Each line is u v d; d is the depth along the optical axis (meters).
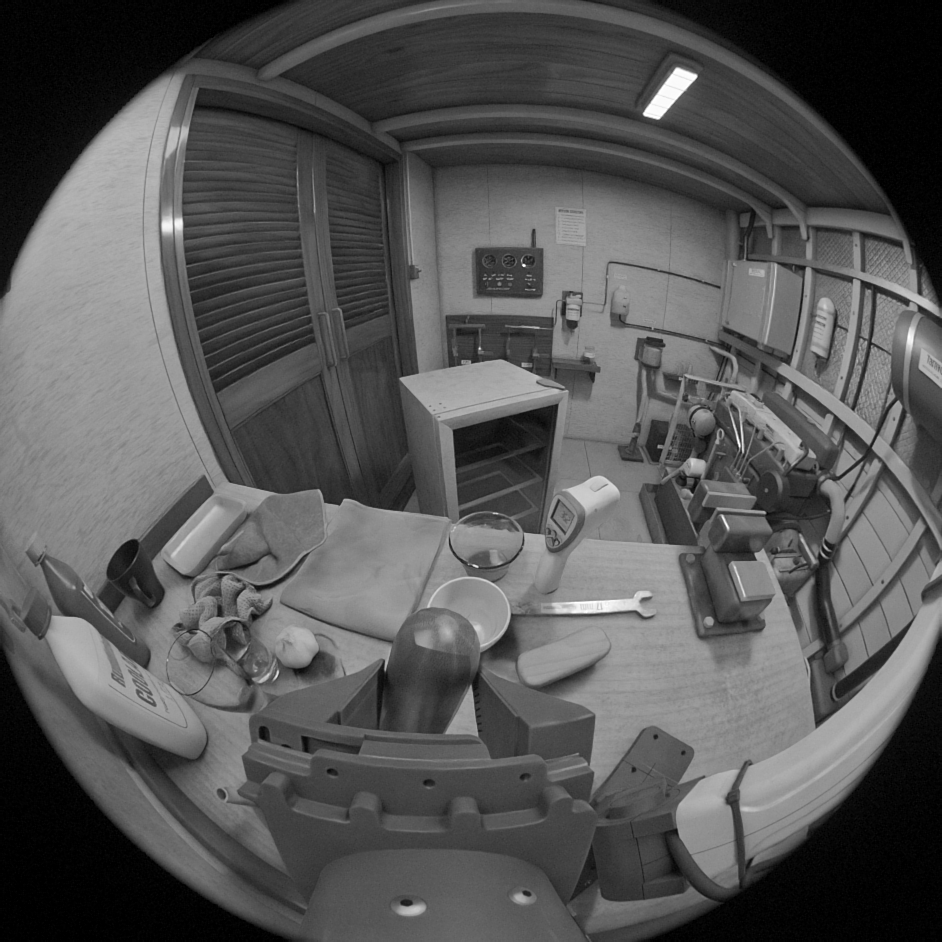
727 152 0.420
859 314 0.343
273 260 0.687
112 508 0.292
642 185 1.176
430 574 0.375
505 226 1.598
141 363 0.329
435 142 0.948
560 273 1.714
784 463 0.696
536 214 1.505
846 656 0.302
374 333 1.377
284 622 0.308
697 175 0.723
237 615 0.297
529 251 1.625
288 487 0.952
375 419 1.536
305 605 0.321
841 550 0.548
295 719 0.050
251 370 0.732
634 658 0.261
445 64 0.338
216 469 0.573
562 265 1.678
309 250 0.807
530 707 0.073
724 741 0.148
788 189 0.359
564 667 0.237
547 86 0.436
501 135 0.882
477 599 0.306
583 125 0.681
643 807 0.073
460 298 1.963
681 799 0.062
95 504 0.251
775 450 0.787
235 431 0.701
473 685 0.121
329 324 0.974
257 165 0.433
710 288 1.440
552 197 1.407
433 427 0.900
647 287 1.602
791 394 0.954
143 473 0.370
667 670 0.240
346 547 0.407
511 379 1.098
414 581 0.360
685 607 0.299
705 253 1.308
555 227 1.532
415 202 1.322
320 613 0.314
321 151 0.629
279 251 0.682
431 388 1.048
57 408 0.148
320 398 1.078
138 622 0.246
